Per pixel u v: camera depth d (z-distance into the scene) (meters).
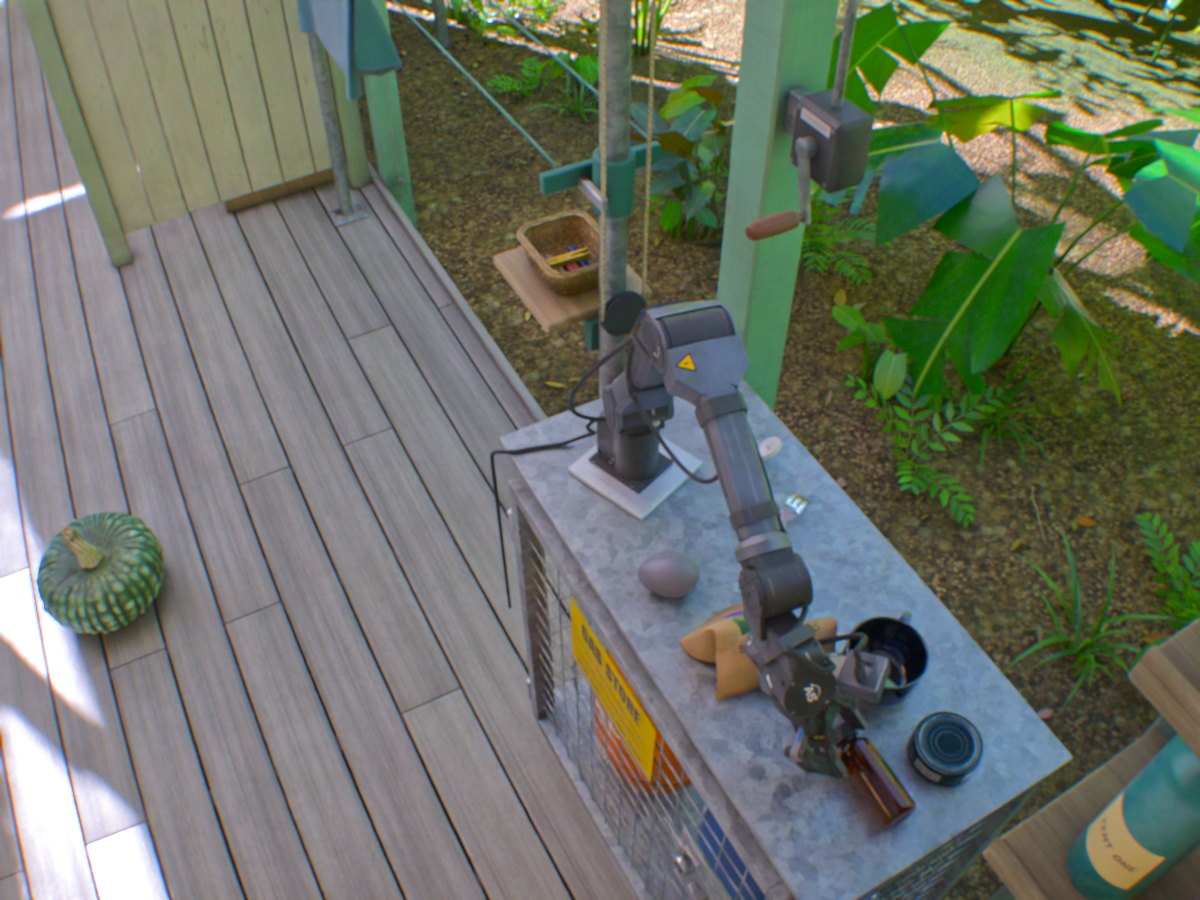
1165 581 2.497
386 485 2.571
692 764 1.191
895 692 1.127
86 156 2.902
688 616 1.277
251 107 3.101
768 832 1.085
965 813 1.091
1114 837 0.712
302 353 2.909
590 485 1.413
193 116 3.022
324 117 3.071
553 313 1.599
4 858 1.885
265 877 1.890
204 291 3.115
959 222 2.721
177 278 3.164
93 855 1.903
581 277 1.591
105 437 2.692
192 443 2.674
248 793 2.010
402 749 2.084
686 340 1.033
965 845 1.352
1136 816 0.682
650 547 1.350
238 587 2.359
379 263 3.190
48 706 2.132
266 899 1.860
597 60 4.323
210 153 3.138
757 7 1.221
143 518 2.500
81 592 2.153
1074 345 2.627
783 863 1.060
